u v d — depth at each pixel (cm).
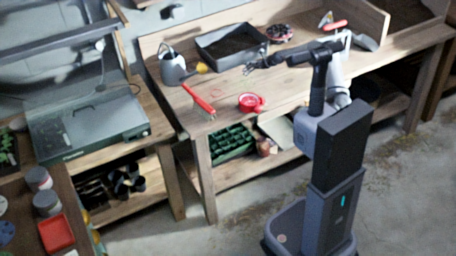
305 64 249.9
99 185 277.2
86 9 224.3
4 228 168.2
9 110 241.5
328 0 286.0
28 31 219.9
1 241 164.1
